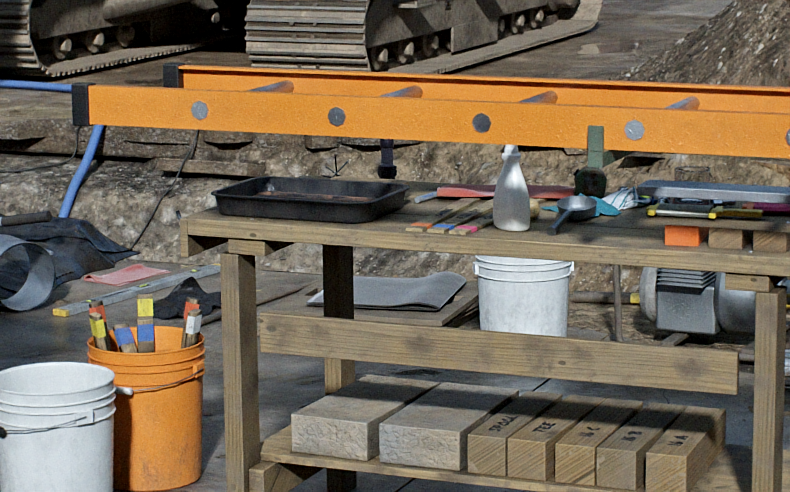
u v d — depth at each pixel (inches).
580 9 687.76
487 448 185.39
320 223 184.51
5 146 496.37
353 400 196.85
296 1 520.65
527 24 658.54
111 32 614.54
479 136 163.06
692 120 156.53
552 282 257.85
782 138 154.21
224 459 223.48
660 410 192.86
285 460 192.28
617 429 188.22
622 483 181.16
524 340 178.38
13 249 311.16
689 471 180.07
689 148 156.96
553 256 175.07
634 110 158.08
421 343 182.01
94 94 175.27
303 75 185.94
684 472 178.95
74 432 196.25
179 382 211.58
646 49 628.91
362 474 217.89
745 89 170.43
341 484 210.55
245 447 189.96
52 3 572.71
